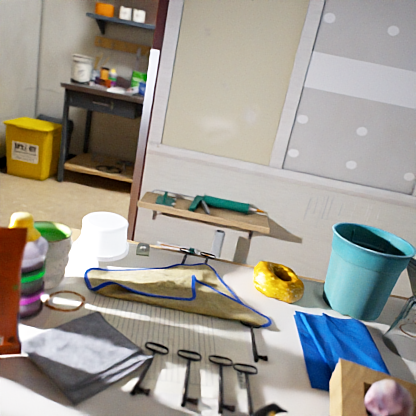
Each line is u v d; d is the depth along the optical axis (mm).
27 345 587
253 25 1926
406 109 1990
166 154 2127
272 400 594
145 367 598
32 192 3523
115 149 4466
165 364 621
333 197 2149
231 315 757
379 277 805
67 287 761
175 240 2288
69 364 573
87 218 872
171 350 653
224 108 2051
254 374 633
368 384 569
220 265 964
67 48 4182
